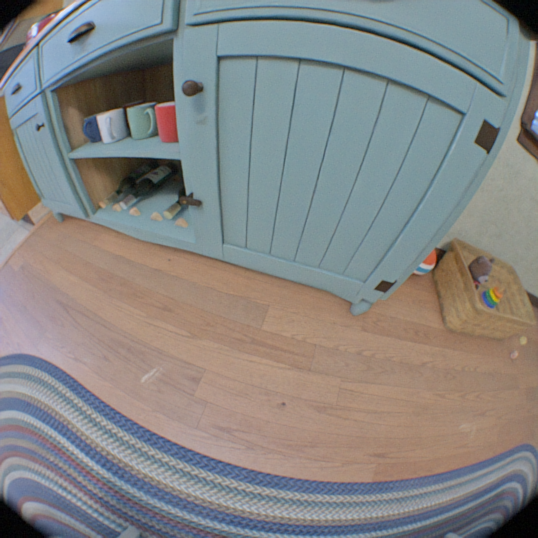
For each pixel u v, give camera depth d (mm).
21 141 369
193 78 219
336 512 234
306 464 346
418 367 520
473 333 576
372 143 244
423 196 273
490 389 425
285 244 453
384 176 275
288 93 223
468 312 505
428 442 350
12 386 281
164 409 409
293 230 416
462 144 180
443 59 108
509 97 90
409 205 294
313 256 455
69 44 120
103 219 620
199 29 150
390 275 415
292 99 229
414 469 296
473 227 639
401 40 112
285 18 132
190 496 255
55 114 297
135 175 693
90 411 347
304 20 134
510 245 589
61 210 640
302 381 497
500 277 685
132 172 699
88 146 442
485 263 543
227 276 698
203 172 357
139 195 713
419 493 227
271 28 143
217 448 362
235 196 392
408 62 131
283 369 516
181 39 174
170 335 545
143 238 629
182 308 605
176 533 154
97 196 622
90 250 713
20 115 261
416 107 179
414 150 227
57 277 605
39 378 350
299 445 381
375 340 583
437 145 205
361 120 224
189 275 686
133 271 672
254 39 160
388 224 336
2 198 516
